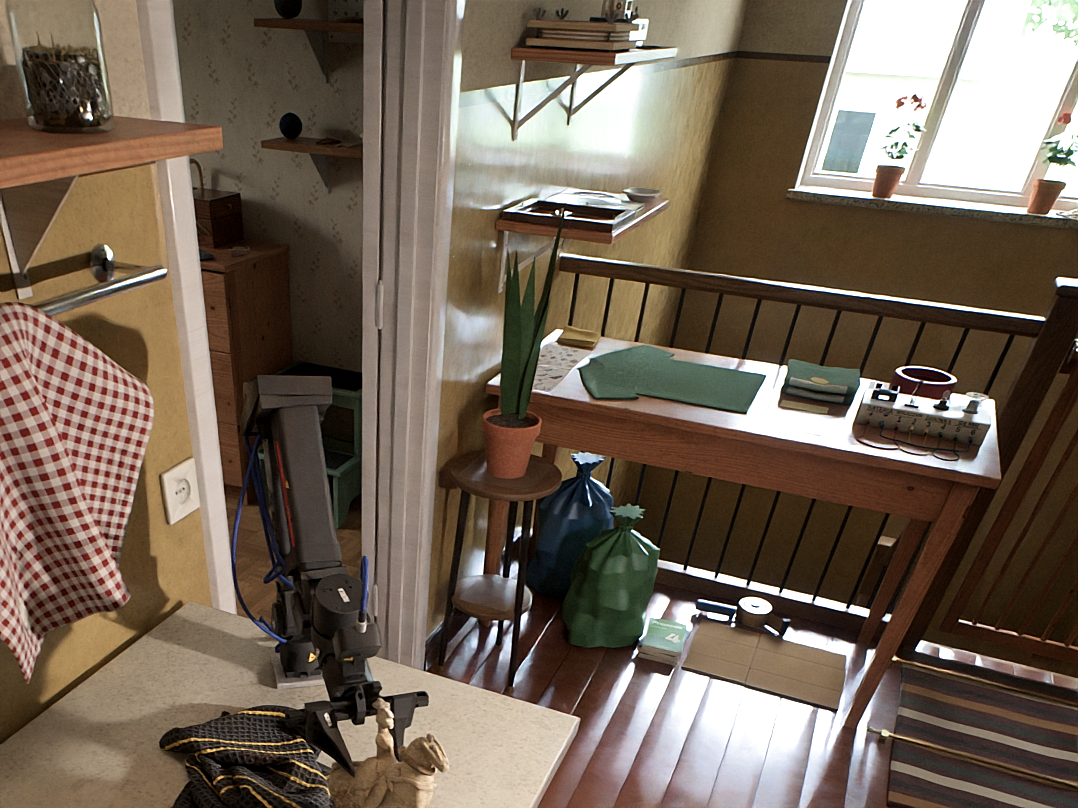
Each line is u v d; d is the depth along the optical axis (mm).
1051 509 4528
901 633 2334
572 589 2763
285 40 2846
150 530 1339
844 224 4206
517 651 2554
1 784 1110
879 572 4275
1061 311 2238
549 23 1893
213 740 1132
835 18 3802
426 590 2487
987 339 4230
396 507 2304
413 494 2272
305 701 1259
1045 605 4804
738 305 4592
